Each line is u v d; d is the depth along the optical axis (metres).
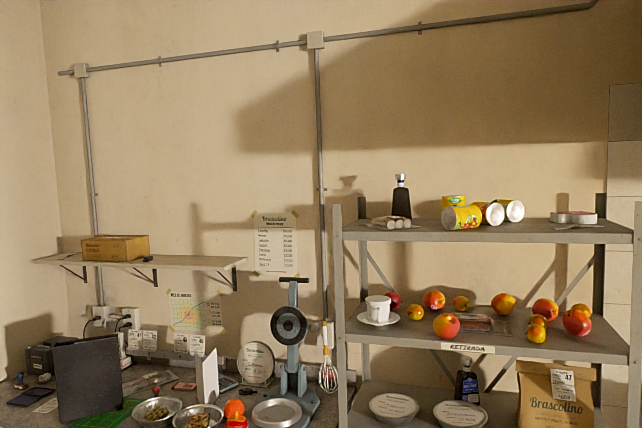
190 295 2.274
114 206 2.359
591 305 1.727
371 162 1.924
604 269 1.612
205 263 2.027
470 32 1.752
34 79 2.334
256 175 2.093
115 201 2.353
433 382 1.946
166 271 2.304
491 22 1.726
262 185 2.089
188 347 2.313
